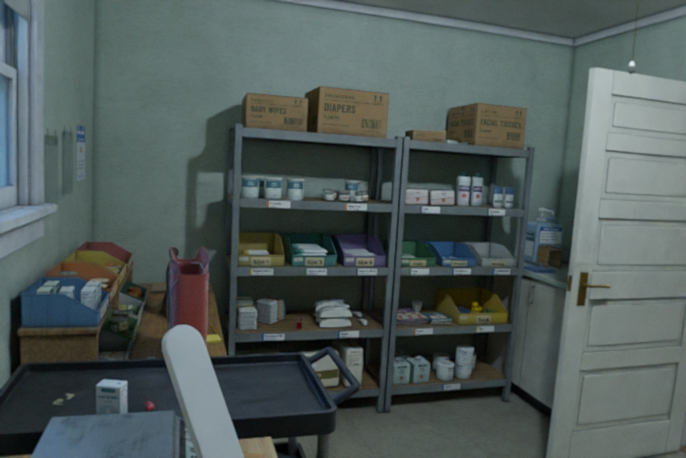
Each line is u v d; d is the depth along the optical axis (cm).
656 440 285.2
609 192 254.3
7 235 153.7
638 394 277.3
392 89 348.9
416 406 337.2
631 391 275.6
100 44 296.5
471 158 371.9
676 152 262.2
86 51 273.8
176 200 319.7
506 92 372.9
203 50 312.6
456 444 291.5
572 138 384.7
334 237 330.9
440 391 362.8
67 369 155.4
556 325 317.0
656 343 276.9
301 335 304.3
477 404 344.8
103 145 304.1
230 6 313.6
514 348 347.1
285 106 289.1
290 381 159.7
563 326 259.8
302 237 336.4
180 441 100.8
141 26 301.3
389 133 352.3
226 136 323.0
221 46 315.2
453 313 344.1
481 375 353.7
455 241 377.0
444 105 360.8
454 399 350.9
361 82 342.3
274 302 318.2
